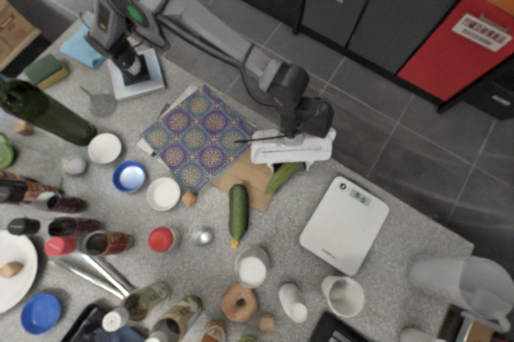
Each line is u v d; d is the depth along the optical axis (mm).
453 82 1419
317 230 566
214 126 634
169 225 581
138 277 553
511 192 1524
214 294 547
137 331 527
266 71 361
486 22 1101
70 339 516
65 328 526
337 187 591
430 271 565
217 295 546
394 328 536
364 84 1693
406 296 551
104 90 665
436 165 1559
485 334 723
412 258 571
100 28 471
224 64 1715
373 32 1437
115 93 643
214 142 623
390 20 1327
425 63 1417
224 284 552
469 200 1508
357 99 1665
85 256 542
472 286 1389
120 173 601
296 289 505
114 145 620
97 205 590
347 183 594
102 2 386
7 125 636
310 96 1664
